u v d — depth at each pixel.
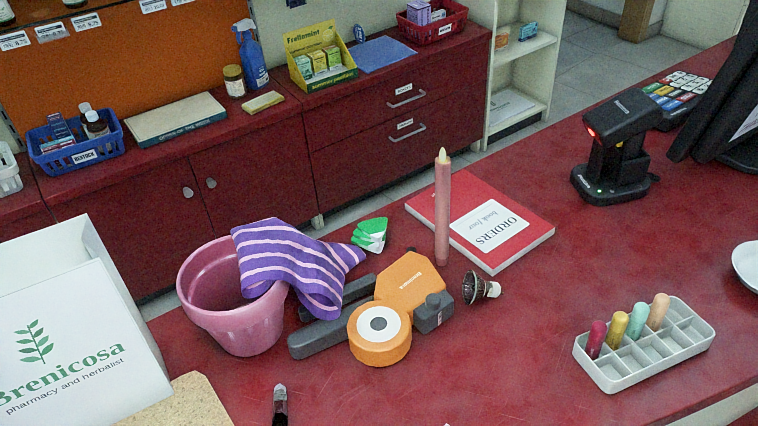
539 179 1.045
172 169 1.889
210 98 2.019
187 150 1.866
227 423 0.717
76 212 1.783
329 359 0.782
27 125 1.849
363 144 2.312
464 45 2.318
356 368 0.769
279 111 1.987
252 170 2.071
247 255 0.747
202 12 1.967
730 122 0.900
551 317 0.813
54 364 0.630
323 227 2.460
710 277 0.852
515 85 3.036
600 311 0.816
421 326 0.790
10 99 1.783
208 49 2.047
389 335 0.759
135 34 1.884
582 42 3.602
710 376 0.732
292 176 2.191
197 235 2.087
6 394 0.620
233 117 1.973
